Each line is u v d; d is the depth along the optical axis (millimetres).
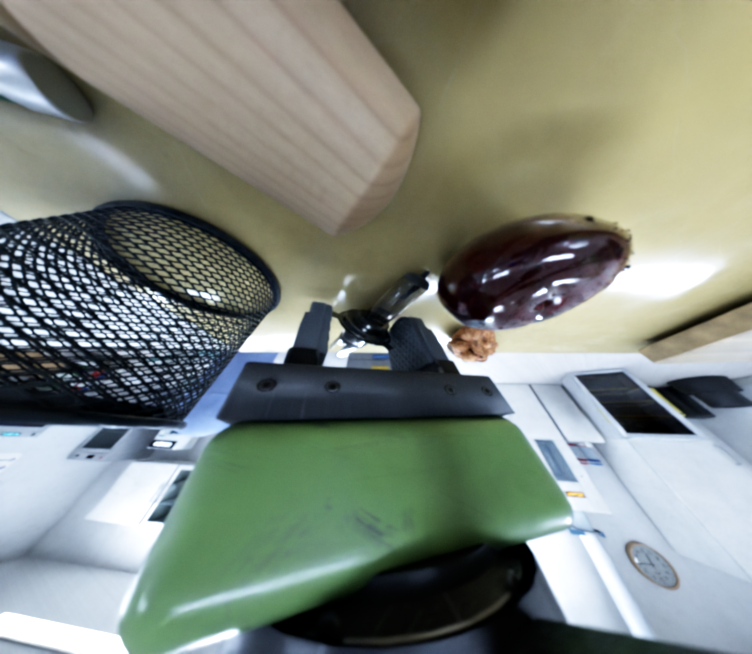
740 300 106
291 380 51
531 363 2035
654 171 59
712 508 1550
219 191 70
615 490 1974
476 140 55
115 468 2529
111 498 2051
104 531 2062
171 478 2146
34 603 1467
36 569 1800
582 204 68
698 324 120
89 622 1350
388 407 53
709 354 125
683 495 1620
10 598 1496
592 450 2248
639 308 116
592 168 59
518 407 2447
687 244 79
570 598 1524
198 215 79
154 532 2023
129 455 2382
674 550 1648
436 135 55
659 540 1706
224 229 84
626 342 153
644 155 56
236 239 88
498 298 58
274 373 51
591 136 53
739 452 2104
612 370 2022
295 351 64
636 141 54
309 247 90
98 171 67
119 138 59
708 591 1497
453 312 75
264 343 189
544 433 2199
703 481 1674
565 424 2254
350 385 55
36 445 2040
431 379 66
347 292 116
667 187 63
